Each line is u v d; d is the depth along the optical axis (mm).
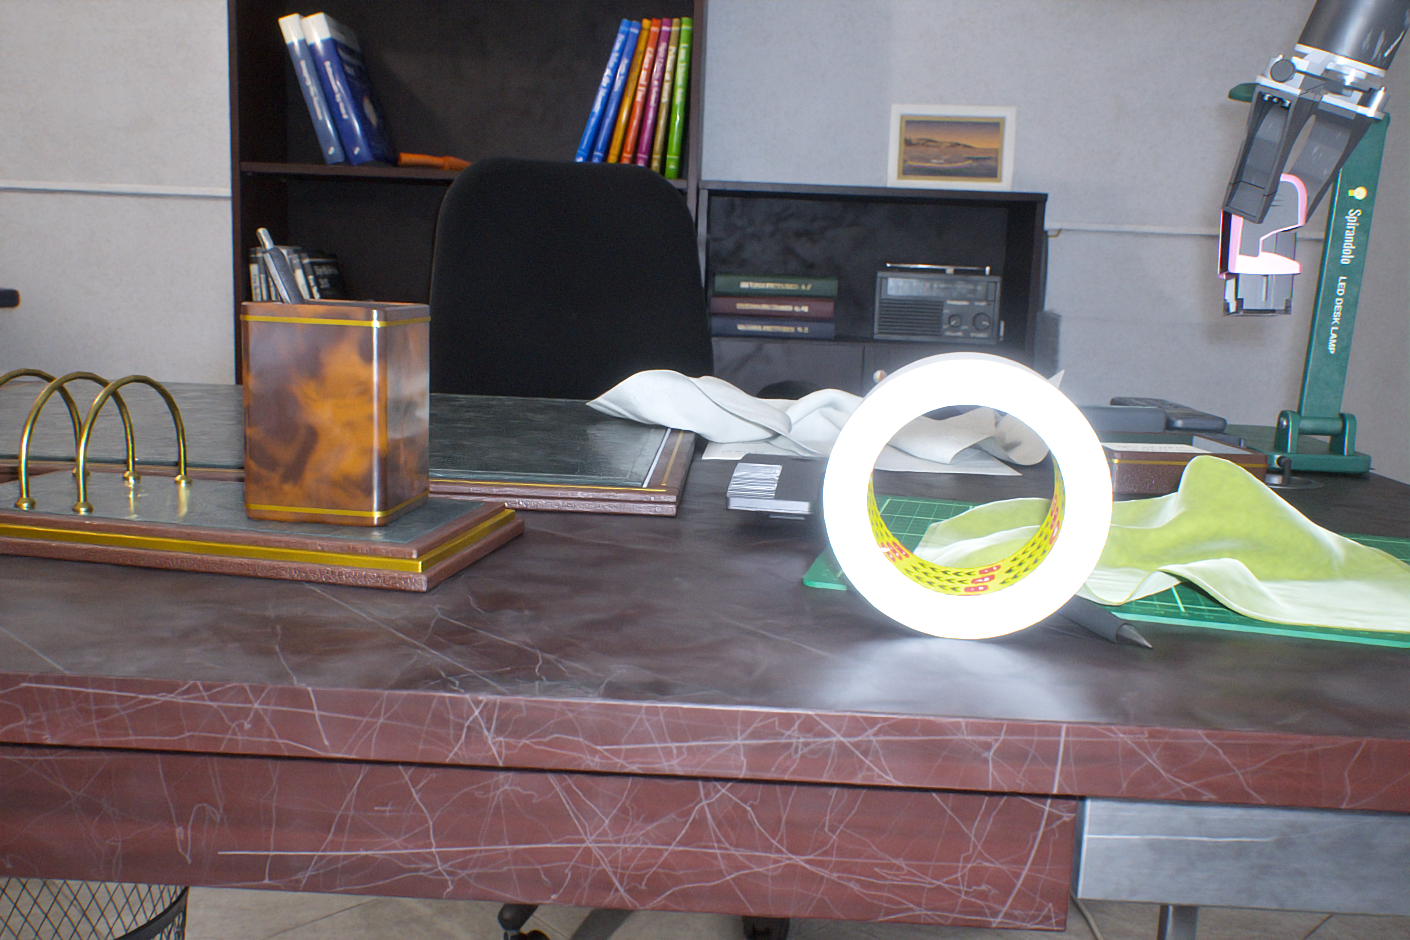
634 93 2492
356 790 450
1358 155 933
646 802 447
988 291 2566
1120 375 2813
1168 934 1260
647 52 2460
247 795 452
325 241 2789
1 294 2014
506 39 2708
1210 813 443
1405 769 412
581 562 603
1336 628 531
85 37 2766
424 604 521
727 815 447
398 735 421
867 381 2513
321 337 566
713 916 1758
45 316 2868
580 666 450
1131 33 2696
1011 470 931
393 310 574
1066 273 2781
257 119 2586
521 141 2741
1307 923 1806
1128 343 2801
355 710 420
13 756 452
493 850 452
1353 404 2751
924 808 445
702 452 966
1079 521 487
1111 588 578
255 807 452
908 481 872
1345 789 414
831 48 2720
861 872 449
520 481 740
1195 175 2739
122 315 2862
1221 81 2706
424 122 2741
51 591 519
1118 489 848
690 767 420
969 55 2713
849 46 2718
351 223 2781
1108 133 2730
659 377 964
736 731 417
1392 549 697
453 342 1857
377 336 564
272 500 581
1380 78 2695
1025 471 937
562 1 2691
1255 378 2804
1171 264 2770
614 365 1958
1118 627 511
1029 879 448
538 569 587
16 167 2816
